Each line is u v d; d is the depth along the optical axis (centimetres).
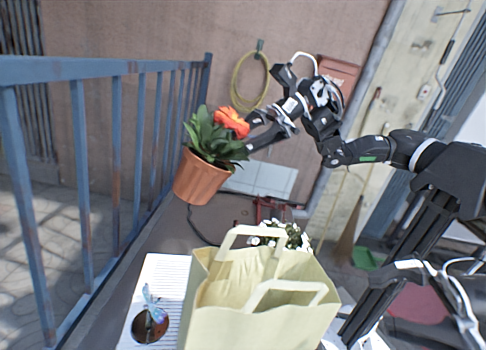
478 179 50.2
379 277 37.8
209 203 94.1
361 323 77.6
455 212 57.2
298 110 48.4
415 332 29.2
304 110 49.2
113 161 63.3
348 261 195.8
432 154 58.4
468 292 30.6
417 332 29.0
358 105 153.9
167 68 81.6
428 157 58.8
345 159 63.7
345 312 94.3
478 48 165.7
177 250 69.1
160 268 62.1
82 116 45.5
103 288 77.8
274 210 84.8
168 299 55.2
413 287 186.8
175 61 89.7
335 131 59.0
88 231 57.1
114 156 62.7
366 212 199.2
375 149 63.4
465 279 32.0
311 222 204.7
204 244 73.8
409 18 140.7
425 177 58.7
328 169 173.6
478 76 172.1
